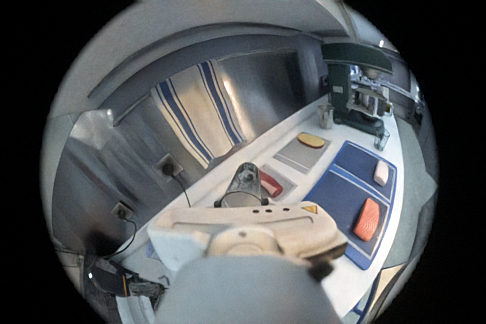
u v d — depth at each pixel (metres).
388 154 0.237
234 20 0.130
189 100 0.270
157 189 0.379
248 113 0.440
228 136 0.397
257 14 0.108
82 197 0.169
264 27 0.187
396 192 0.151
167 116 0.256
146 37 0.067
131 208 0.337
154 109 0.261
